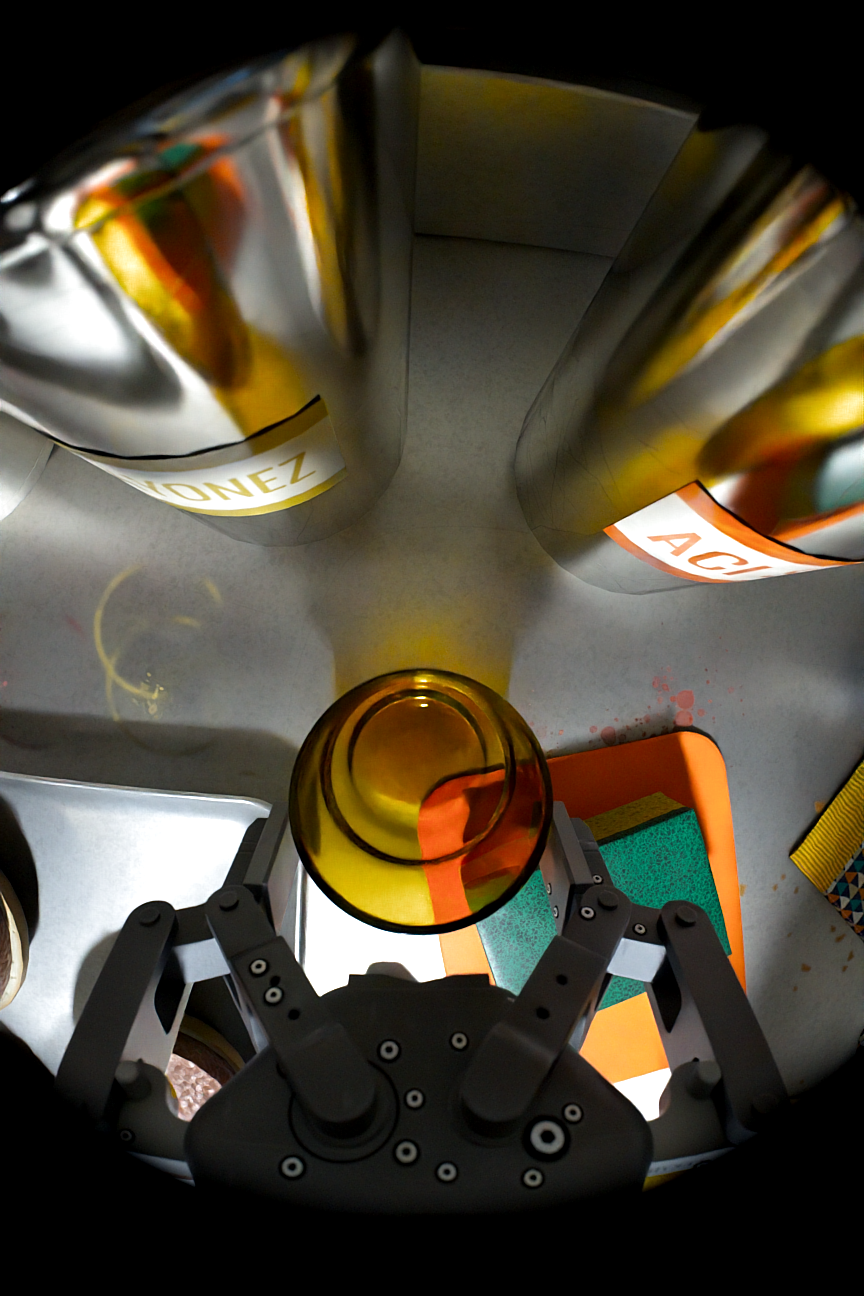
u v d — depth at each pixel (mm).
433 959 233
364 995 104
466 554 237
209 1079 191
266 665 232
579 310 242
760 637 244
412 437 237
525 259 241
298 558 233
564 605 239
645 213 105
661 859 205
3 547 227
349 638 234
